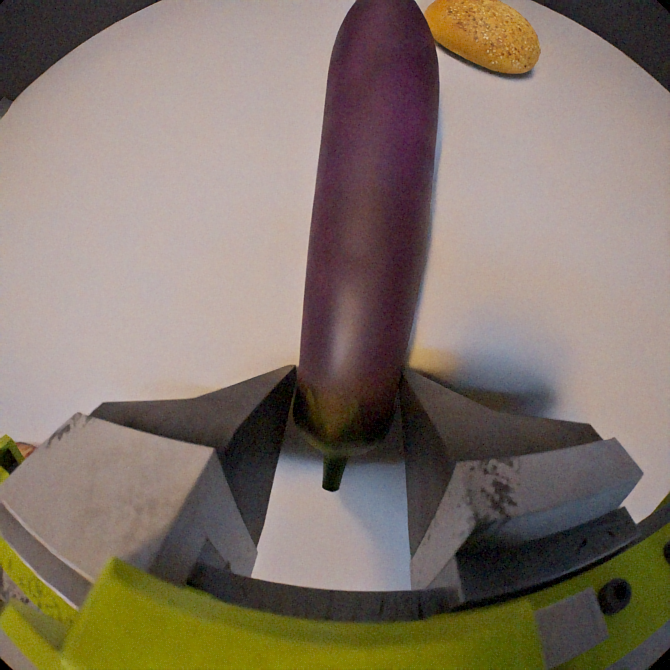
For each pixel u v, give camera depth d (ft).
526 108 0.331
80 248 0.422
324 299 0.249
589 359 0.339
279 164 0.377
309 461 0.387
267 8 0.368
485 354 0.359
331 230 0.250
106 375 0.421
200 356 0.398
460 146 0.350
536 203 0.341
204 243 0.392
